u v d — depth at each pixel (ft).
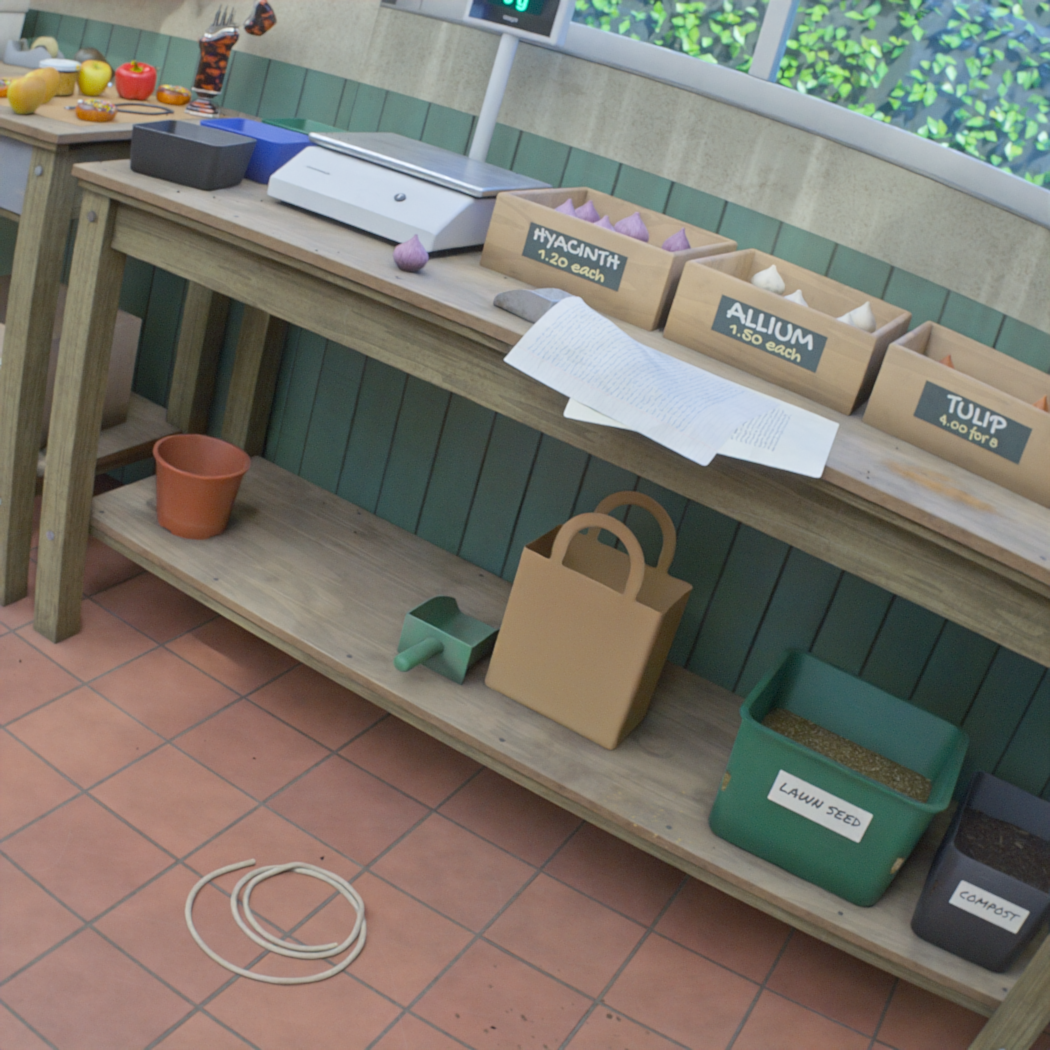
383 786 6.430
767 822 5.308
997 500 4.529
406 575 6.918
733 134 5.960
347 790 6.313
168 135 5.483
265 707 6.758
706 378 4.814
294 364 7.624
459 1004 5.154
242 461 6.747
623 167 6.282
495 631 6.178
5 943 4.614
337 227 5.524
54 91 6.206
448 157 6.055
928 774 5.720
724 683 6.860
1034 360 5.580
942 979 4.917
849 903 5.242
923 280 5.735
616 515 6.882
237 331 7.762
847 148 5.712
